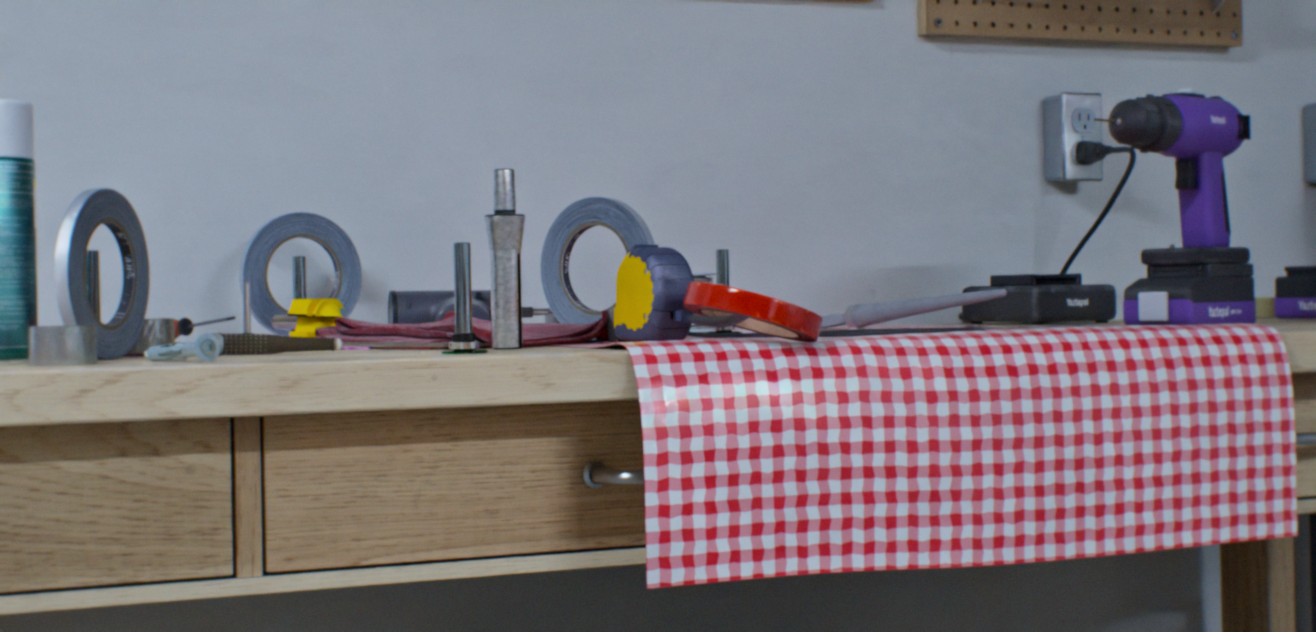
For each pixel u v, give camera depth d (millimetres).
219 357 1406
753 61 2156
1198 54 2397
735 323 1412
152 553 1313
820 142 2189
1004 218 2285
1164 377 1537
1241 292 1818
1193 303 1759
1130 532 1514
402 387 1310
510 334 1471
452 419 1397
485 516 1406
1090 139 2277
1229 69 2416
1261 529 1567
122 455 1305
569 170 2069
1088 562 2329
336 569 1372
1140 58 2363
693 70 2127
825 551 1407
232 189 1927
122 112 1886
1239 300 1815
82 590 1295
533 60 2053
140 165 1892
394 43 1993
